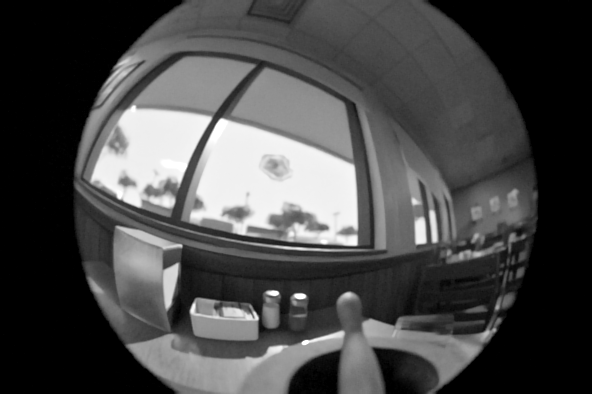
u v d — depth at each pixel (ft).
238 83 1.855
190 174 1.253
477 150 4.854
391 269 2.020
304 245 1.688
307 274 1.323
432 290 3.116
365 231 2.402
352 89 3.209
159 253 0.381
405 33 1.498
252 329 0.517
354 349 0.224
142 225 0.699
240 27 1.958
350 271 1.574
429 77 2.844
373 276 1.775
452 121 4.277
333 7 1.338
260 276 1.119
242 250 1.151
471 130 3.885
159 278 0.341
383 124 3.631
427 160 5.935
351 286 1.556
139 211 0.822
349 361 0.189
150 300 0.258
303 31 2.481
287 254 1.296
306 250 1.387
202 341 0.324
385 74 3.689
